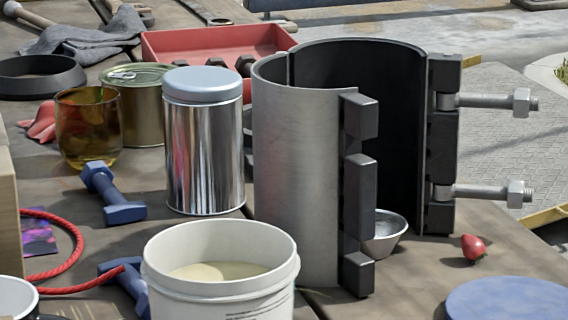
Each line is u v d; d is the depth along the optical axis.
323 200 1.028
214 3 2.169
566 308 0.990
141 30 1.858
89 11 2.119
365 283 1.026
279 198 1.044
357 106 0.970
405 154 1.168
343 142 0.999
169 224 1.198
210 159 1.195
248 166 1.315
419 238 1.157
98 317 1.009
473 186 1.142
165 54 1.803
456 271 1.086
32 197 1.272
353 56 1.163
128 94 1.396
